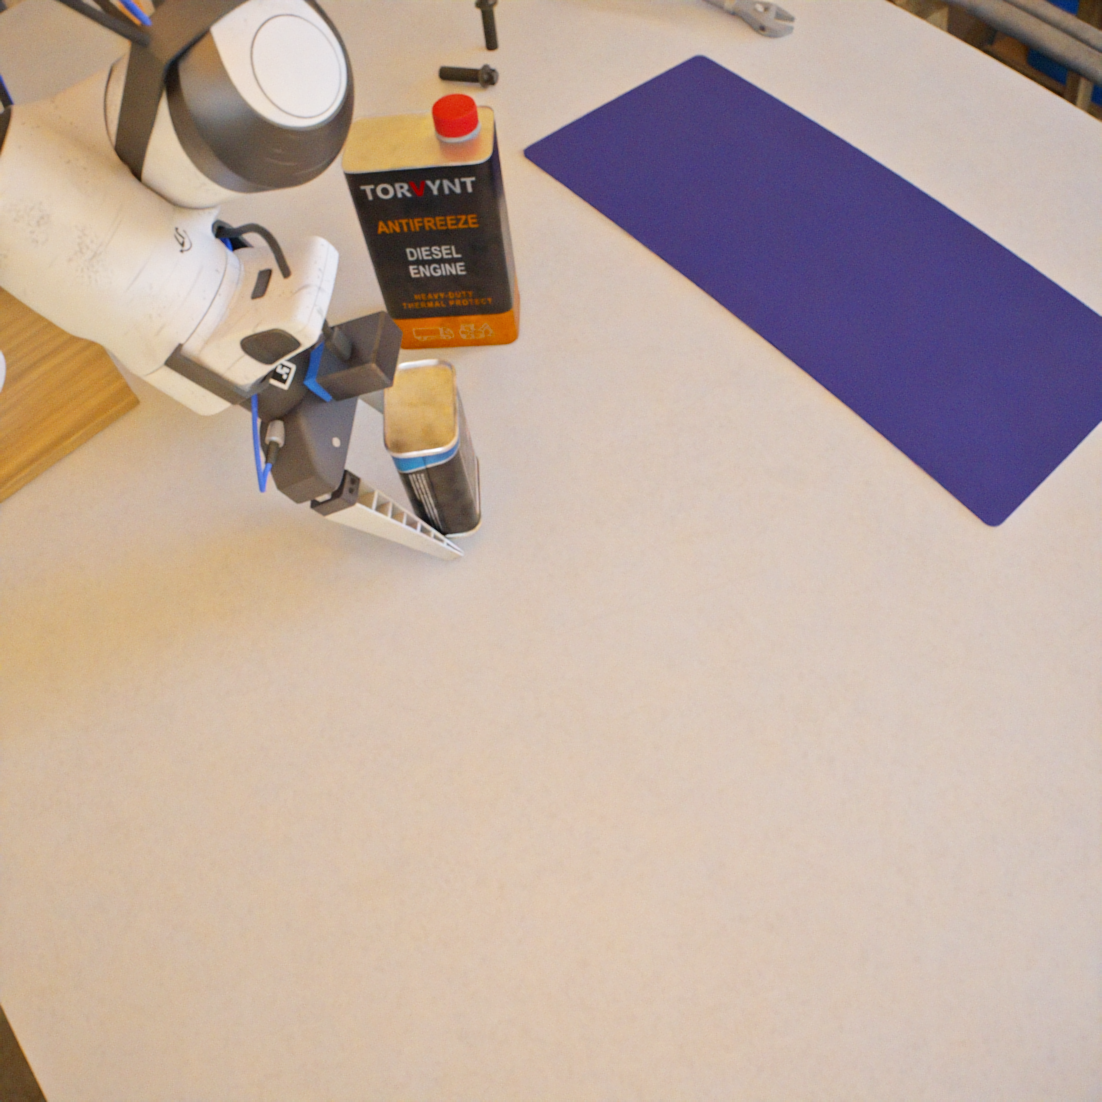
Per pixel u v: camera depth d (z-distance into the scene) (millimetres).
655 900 549
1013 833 547
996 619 614
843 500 666
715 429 702
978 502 654
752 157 841
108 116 417
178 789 601
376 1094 506
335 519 573
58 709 634
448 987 533
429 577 661
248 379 477
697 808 573
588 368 738
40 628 665
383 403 622
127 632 658
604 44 950
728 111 876
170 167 412
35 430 739
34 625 667
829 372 717
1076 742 570
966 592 625
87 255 402
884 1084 488
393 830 580
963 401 696
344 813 587
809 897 542
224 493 708
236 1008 533
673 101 889
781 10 949
